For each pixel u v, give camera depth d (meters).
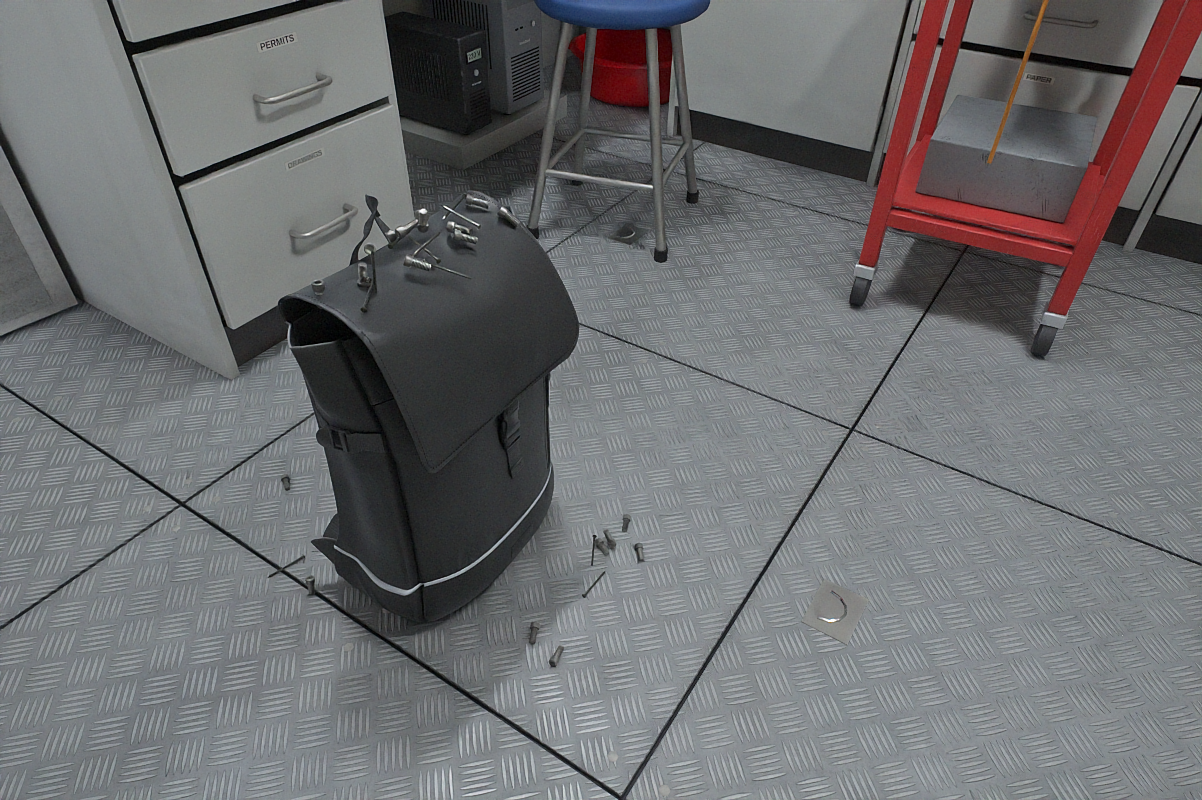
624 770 0.863
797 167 2.075
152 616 1.006
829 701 0.928
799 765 0.870
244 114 1.193
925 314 1.564
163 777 0.854
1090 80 1.610
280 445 1.247
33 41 1.121
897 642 0.989
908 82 1.302
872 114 1.876
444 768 0.863
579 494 1.174
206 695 0.925
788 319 1.534
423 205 1.884
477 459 0.877
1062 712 0.923
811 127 1.972
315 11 1.231
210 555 1.080
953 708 0.924
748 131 2.111
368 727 0.897
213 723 0.900
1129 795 0.853
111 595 1.030
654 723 0.904
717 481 1.198
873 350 1.459
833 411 1.326
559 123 2.289
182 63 1.091
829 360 1.435
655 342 1.471
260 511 1.142
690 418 1.308
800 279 1.648
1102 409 1.339
